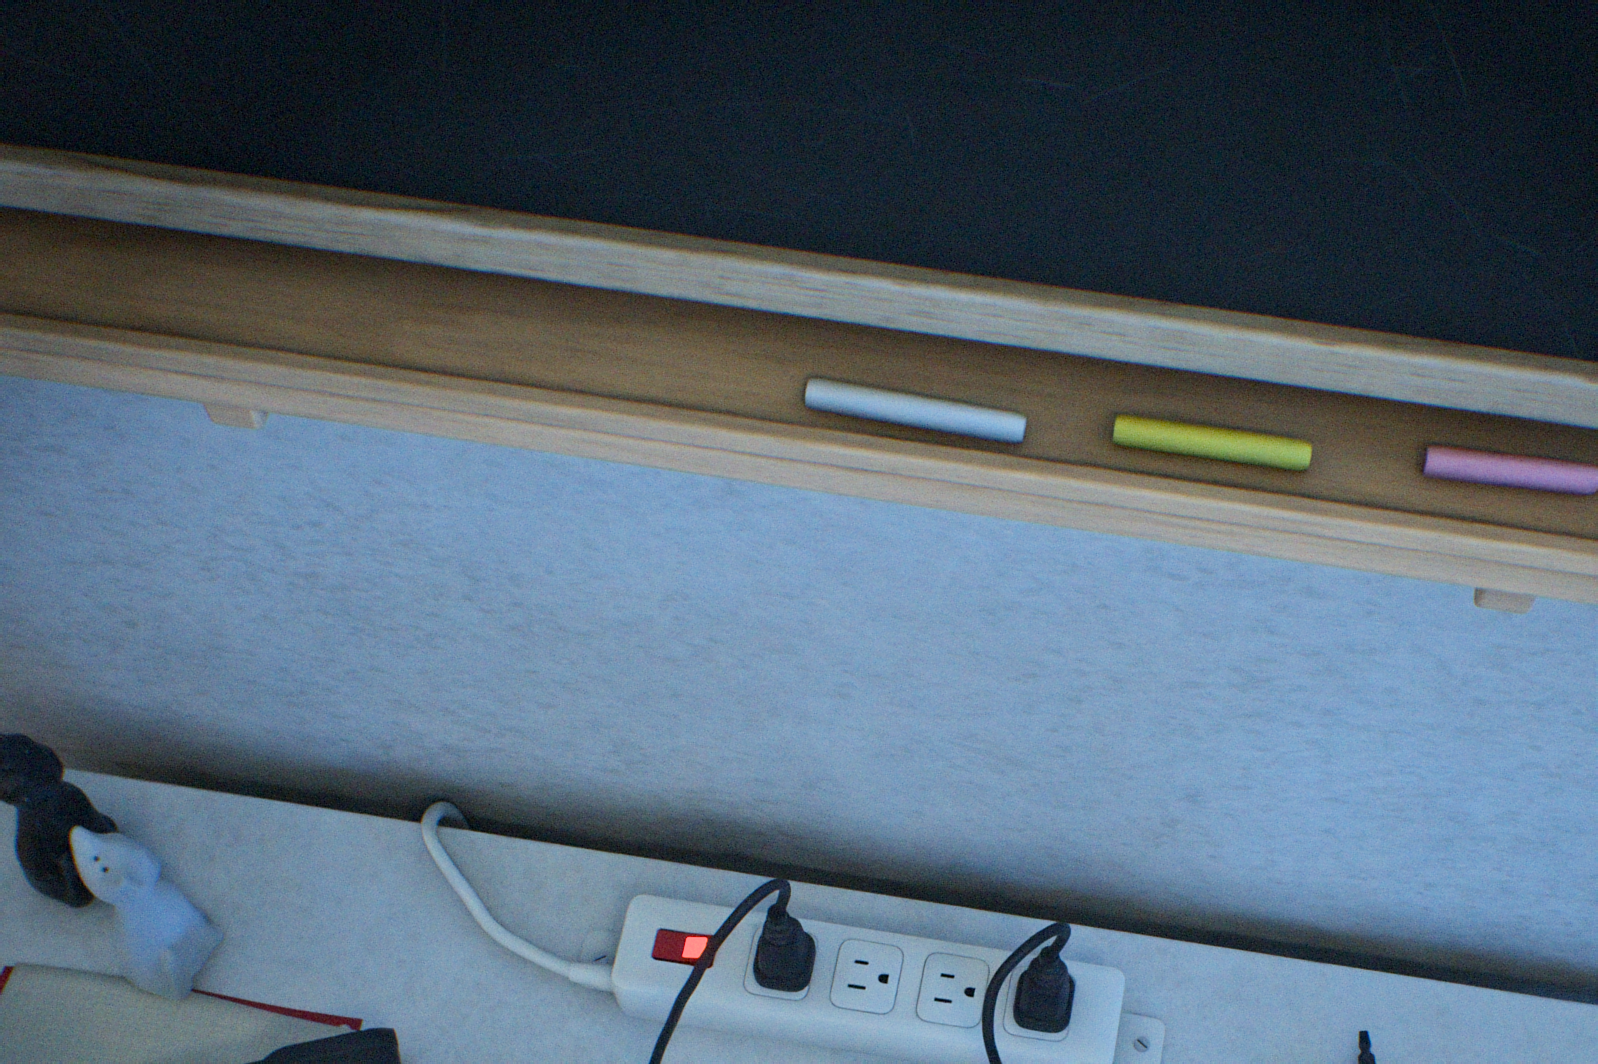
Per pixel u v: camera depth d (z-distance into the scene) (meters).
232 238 0.739
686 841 1.144
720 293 0.705
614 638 0.967
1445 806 0.981
